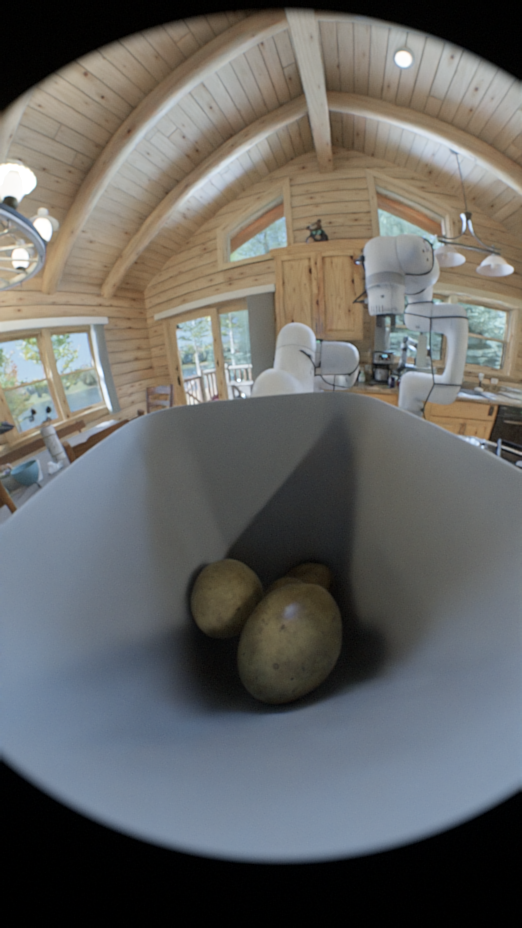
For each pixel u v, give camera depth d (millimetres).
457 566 79
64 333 1598
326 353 415
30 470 686
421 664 60
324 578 214
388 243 240
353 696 59
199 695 79
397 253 238
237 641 193
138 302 2503
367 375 2279
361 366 2299
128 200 1019
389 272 268
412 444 128
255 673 73
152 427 172
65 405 1721
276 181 1473
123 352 2474
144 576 112
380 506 161
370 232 1561
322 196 1475
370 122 627
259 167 1291
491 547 63
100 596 70
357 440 199
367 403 183
